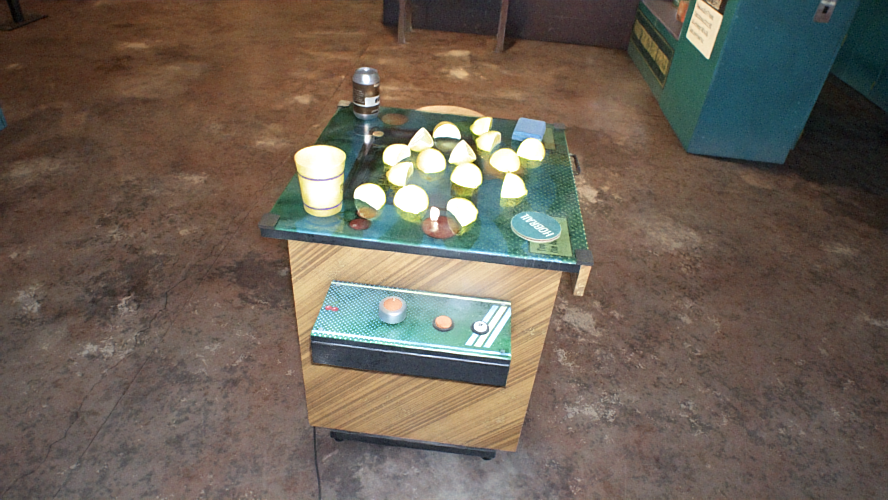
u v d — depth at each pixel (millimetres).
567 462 1418
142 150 2600
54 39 3851
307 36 4236
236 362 1607
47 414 1414
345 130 1340
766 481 1405
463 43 4358
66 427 1388
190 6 4761
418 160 1195
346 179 1150
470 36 4536
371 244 988
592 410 1558
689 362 1733
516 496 1333
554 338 1780
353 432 1389
